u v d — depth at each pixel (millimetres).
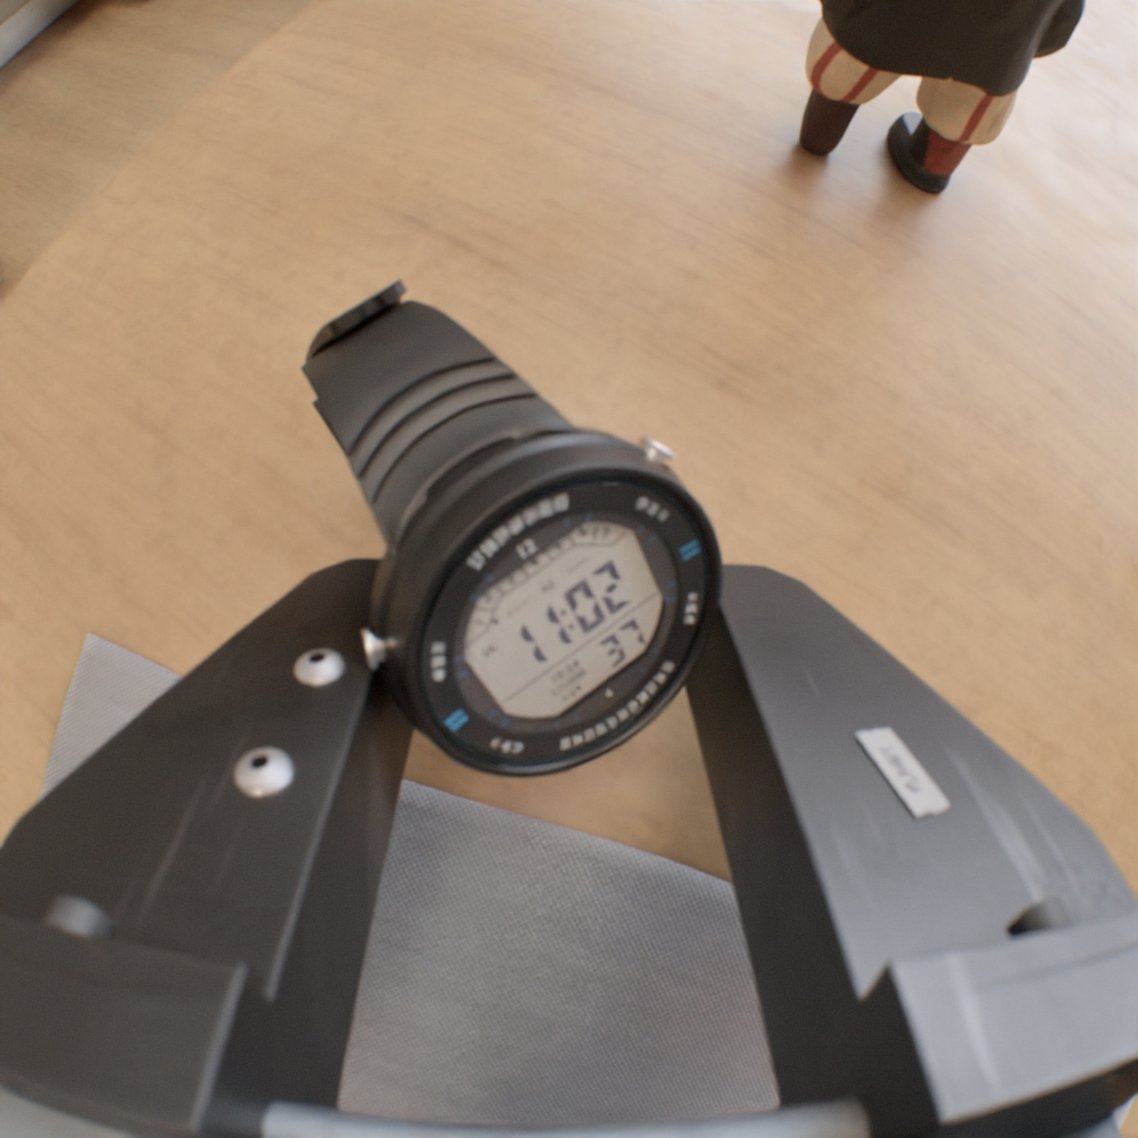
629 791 147
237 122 194
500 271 179
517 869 141
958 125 163
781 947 63
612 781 147
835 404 172
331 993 58
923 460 169
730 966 136
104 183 942
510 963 136
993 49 131
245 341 172
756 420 170
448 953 136
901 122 191
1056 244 192
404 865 140
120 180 188
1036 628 158
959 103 156
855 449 169
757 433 169
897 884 55
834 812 63
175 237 181
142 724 70
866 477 167
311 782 65
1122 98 223
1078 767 149
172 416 166
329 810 62
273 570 157
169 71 1017
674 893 140
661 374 172
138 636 152
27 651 150
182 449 164
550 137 192
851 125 200
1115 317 186
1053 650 157
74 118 992
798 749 71
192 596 155
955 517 165
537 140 192
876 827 61
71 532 158
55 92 1018
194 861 55
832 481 166
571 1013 134
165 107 989
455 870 140
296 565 157
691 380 172
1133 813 146
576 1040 132
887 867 56
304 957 52
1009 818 61
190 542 158
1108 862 54
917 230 189
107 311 174
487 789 146
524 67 201
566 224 183
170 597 154
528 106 196
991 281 185
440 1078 129
